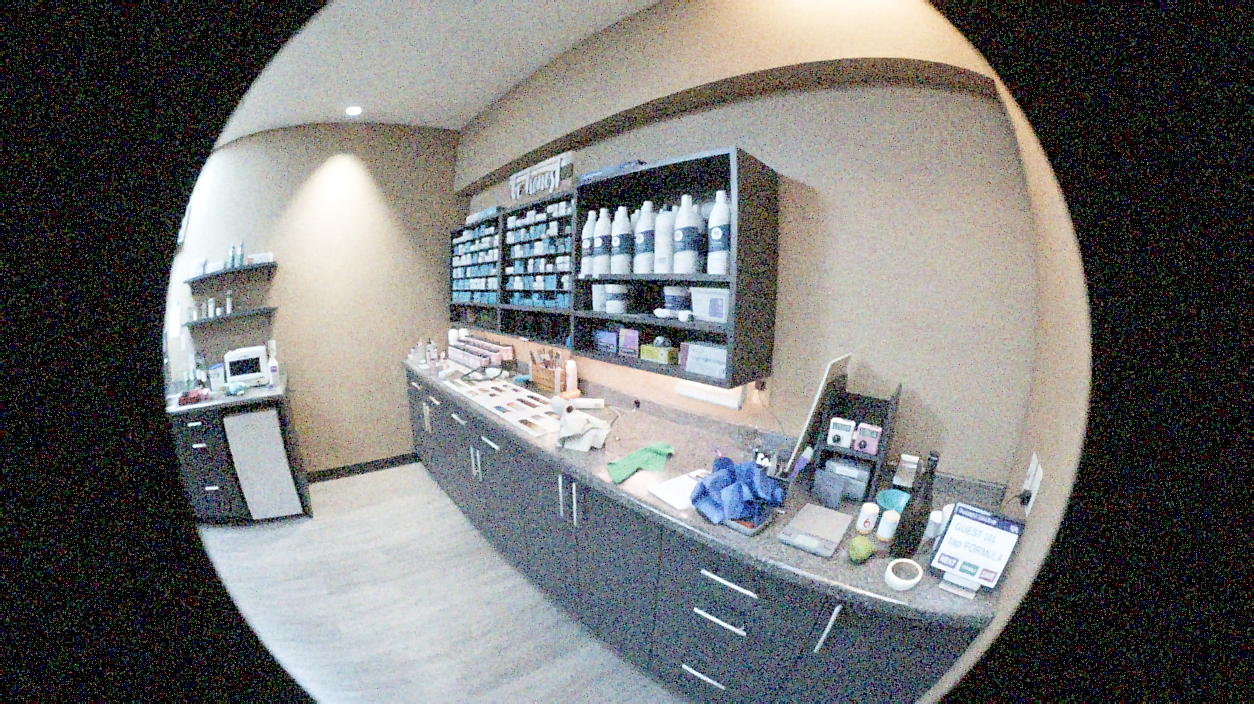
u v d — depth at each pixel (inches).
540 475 58.18
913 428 40.47
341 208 90.71
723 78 46.13
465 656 48.26
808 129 45.24
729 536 34.67
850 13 29.19
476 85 82.11
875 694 21.33
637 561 44.63
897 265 40.27
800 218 48.93
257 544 53.54
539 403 75.94
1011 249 27.61
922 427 39.54
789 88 45.52
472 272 103.08
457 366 107.44
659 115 62.02
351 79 59.44
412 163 104.20
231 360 62.16
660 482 46.22
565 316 87.67
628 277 56.91
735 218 43.45
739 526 35.29
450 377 94.31
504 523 71.59
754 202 45.93
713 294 49.91
